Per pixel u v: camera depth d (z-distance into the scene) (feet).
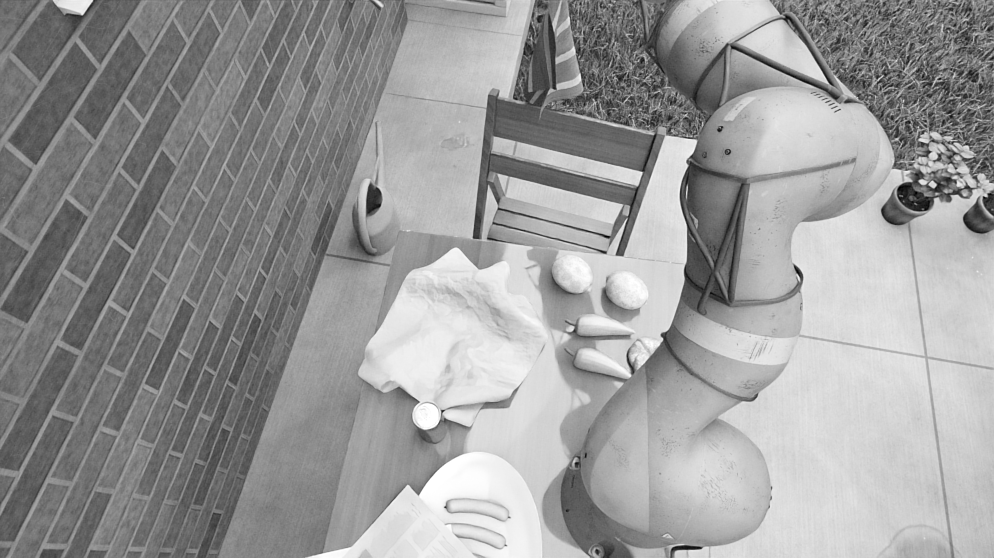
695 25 2.201
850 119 1.861
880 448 6.154
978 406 6.351
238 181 4.907
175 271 4.276
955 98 8.654
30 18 2.841
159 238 4.039
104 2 3.254
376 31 7.551
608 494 2.415
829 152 1.824
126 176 3.635
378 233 6.687
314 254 6.772
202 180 4.411
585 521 3.325
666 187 7.533
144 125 3.715
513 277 4.268
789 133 1.792
